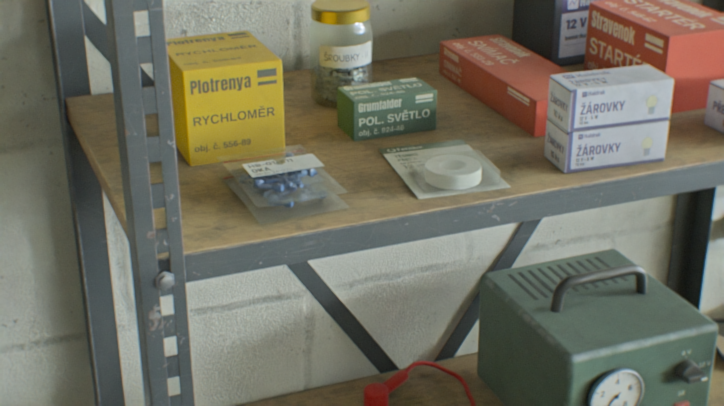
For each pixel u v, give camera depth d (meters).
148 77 1.267
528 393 1.372
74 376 1.381
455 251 1.516
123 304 1.367
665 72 1.152
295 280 1.442
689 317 1.343
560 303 1.350
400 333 1.536
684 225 1.637
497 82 1.171
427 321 1.545
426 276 1.515
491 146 1.098
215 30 1.276
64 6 1.198
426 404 1.471
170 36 1.260
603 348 1.283
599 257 1.484
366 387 1.463
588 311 1.357
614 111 1.023
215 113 1.045
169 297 1.386
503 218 0.995
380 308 1.508
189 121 1.038
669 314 1.350
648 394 1.329
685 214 1.630
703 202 1.616
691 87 1.171
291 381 1.501
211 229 0.934
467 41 1.285
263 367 1.476
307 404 1.472
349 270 1.466
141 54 0.816
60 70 1.222
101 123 1.161
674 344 1.313
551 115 1.046
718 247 1.647
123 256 1.342
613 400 1.301
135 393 1.421
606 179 1.024
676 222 1.630
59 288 1.328
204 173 1.041
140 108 0.831
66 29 1.208
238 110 1.052
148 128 1.147
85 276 1.326
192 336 1.419
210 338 1.430
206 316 1.415
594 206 1.027
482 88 1.205
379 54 1.362
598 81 1.022
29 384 1.363
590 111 1.015
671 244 1.653
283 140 1.081
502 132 1.131
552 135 1.050
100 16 1.223
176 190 0.867
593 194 1.021
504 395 1.436
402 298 1.515
